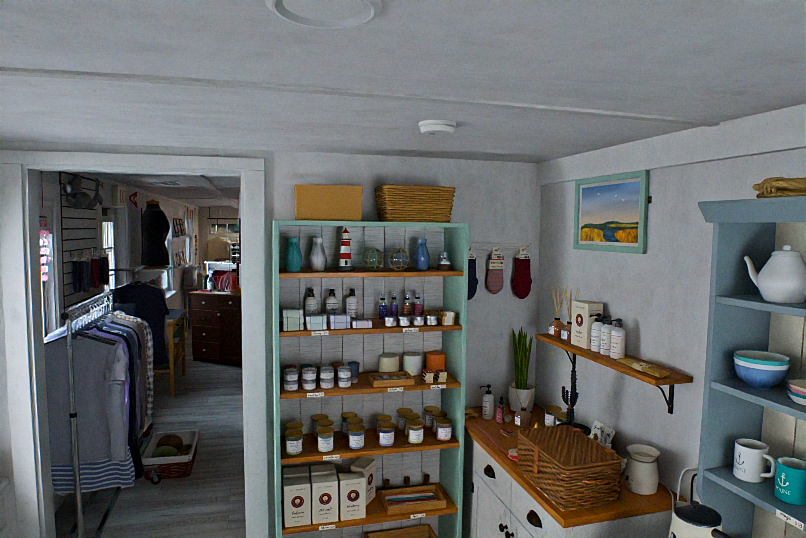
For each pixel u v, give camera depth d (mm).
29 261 2326
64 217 3571
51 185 3303
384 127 1952
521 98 1488
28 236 2317
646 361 2117
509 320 2954
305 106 1623
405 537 2821
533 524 1946
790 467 1324
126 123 1895
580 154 2520
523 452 2083
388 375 2606
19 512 2369
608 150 2313
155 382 6158
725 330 1524
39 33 992
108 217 4897
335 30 990
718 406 1538
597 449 1958
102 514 3284
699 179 1859
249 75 1290
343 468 2743
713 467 1552
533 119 1769
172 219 7919
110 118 1805
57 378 2733
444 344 2800
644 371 1948
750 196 1657
